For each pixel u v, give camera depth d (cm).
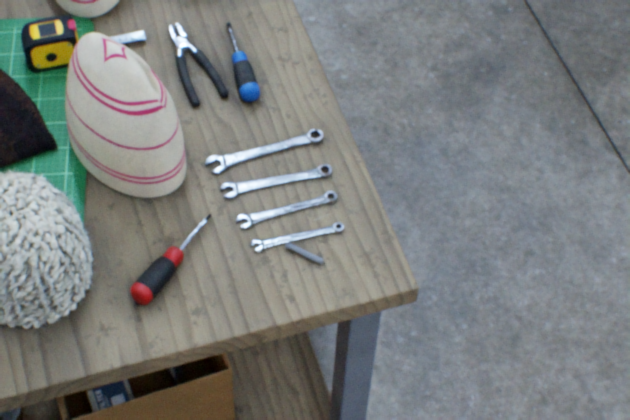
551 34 307.1
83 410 215.3
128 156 159.9
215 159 170.5
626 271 262.5
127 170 162.1
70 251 149.7
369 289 157.9
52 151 171.6
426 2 314.0
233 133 174.2
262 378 220.2
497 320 254.6
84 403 216.2
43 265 146.4
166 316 155.1
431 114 290.1
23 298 149.9
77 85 159.4
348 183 168.7
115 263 160.1
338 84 295.9
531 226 269.8
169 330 153.8
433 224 269.9
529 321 254.5
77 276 153.4
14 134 170.7
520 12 312.0
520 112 290.7
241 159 170.5
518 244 266.7
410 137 285.6
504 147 283.9
